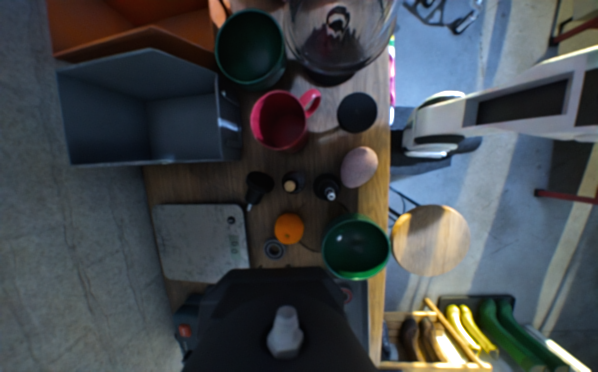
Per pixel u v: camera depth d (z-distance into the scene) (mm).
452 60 957
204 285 351
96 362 237
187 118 298
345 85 265
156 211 313
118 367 266
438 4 922
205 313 99
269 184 268
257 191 250
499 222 1054
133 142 282
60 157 216
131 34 167
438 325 1045
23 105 182
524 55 905
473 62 945
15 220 175
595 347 1090
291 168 293
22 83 181
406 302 1207
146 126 306
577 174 956
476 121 387
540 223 1024
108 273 267
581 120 913
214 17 218
